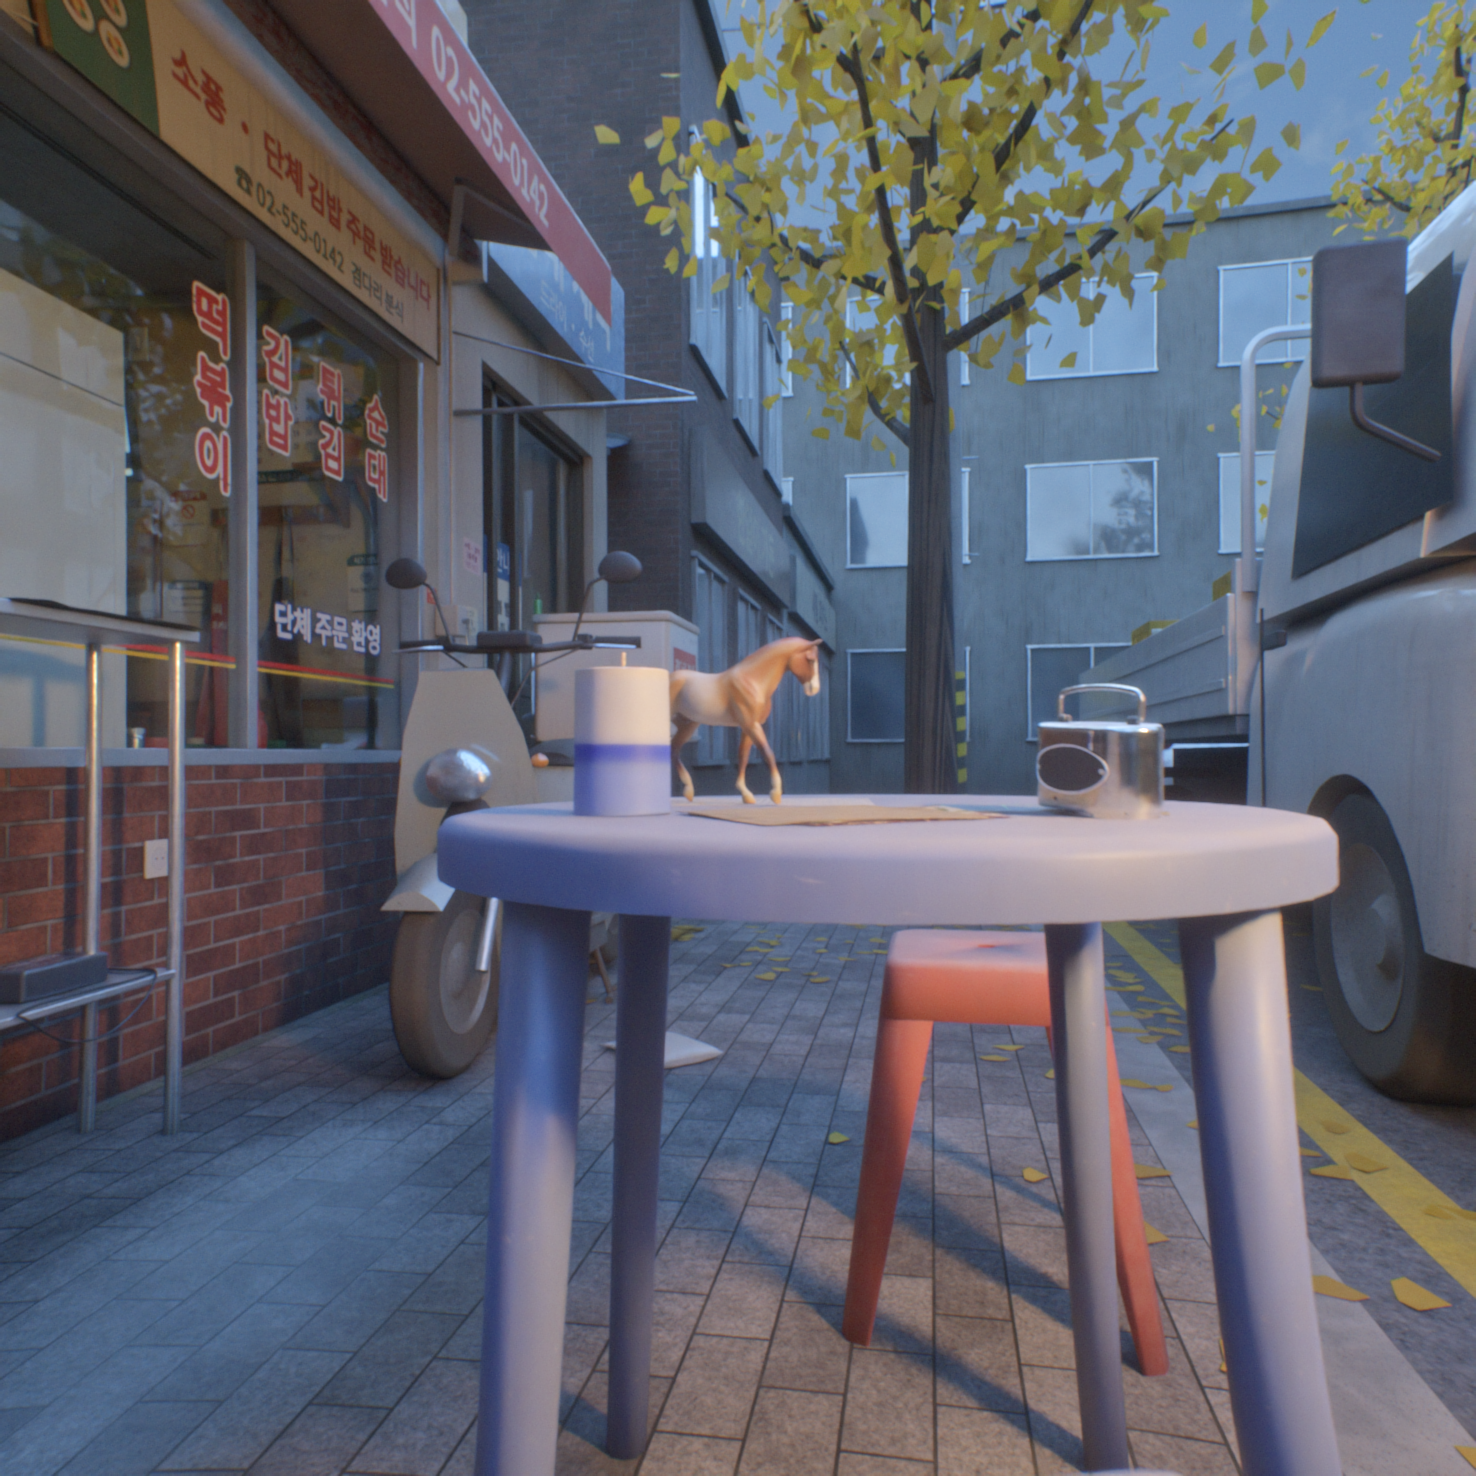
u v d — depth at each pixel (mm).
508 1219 701
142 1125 2242
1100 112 5076
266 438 3104
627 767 831
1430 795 2075
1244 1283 675
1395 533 2304
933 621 5385
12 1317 1533
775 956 4014
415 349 3851
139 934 2502
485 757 2649
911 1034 1427
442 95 2629
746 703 1004
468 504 4273
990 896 593
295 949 3100
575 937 718
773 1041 2829
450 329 4014
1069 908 600
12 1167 2054
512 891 694
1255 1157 674
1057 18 4527
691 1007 3212
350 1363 1360
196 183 2740
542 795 3224
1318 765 2632
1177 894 622
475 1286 1543
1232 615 3327
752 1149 2061
